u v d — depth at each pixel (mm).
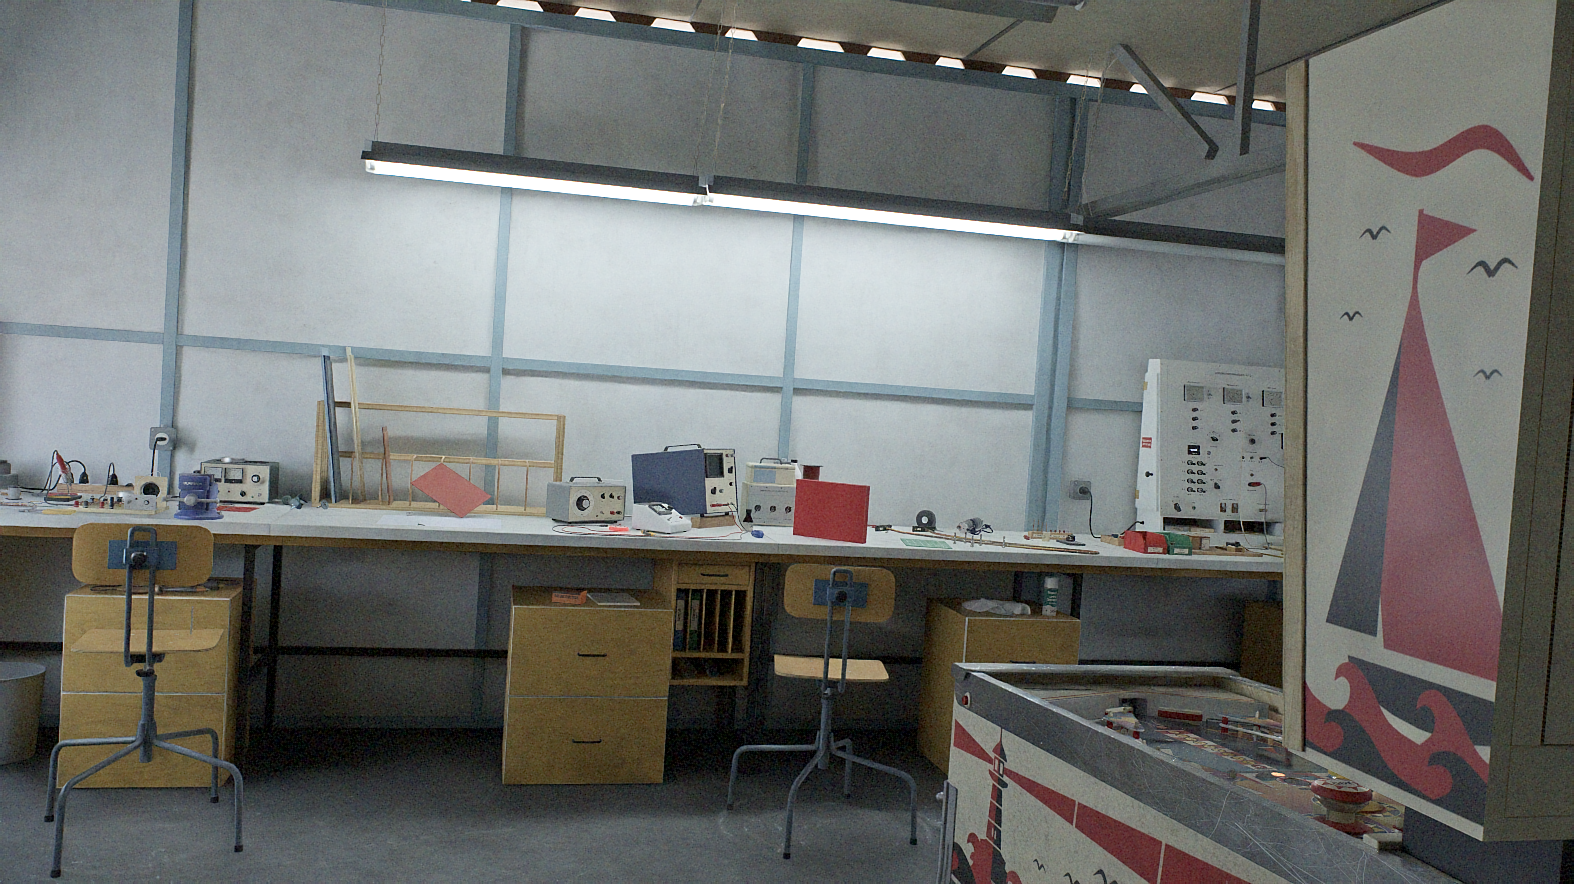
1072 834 1827
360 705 4867
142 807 3838
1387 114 1139
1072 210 5331
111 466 4616
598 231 4984
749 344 5151
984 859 2136
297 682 4808
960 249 5343
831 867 3719
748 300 5140
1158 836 1597
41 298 4533
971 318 5371
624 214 5005
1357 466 1152
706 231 5085
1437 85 1080
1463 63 1051
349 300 4779
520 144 4897
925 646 5053
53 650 4531
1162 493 5383
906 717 5397
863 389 5255
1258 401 5538
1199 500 5423
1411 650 1072
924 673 5047
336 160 4742
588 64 4941
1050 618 4736
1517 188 987
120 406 4613
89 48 4527
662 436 5087
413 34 4783
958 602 4983
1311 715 1196
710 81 5057
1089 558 4671
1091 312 5501
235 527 3971
